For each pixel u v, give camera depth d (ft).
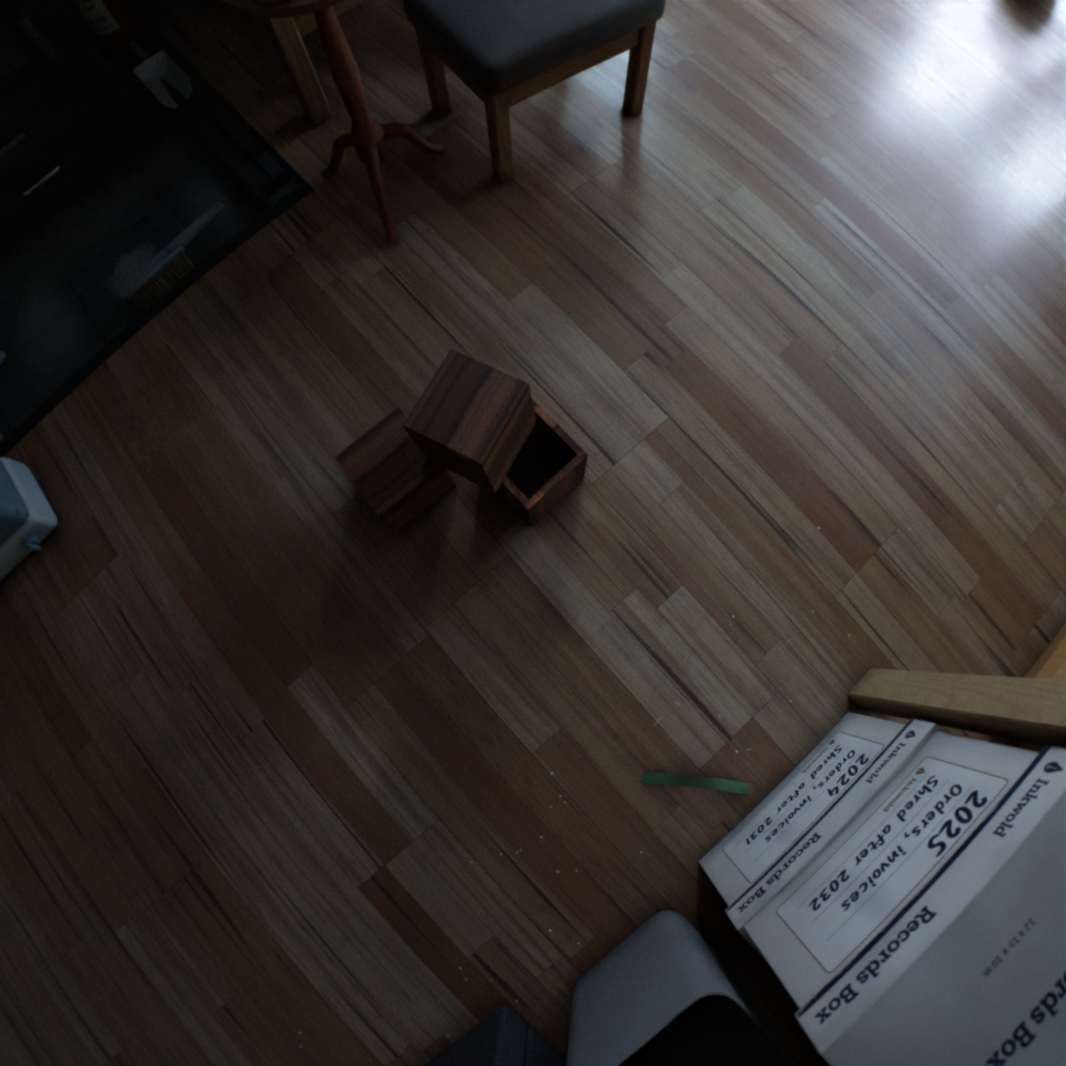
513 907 3.080
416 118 3.970
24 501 3.229
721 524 3.440
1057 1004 1.448
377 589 3.384
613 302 3.686
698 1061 2.503
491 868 3.118
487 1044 2.607
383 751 3.229
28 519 3.209
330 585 3.389
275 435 3.547
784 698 3.268
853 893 1.951
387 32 4.144
